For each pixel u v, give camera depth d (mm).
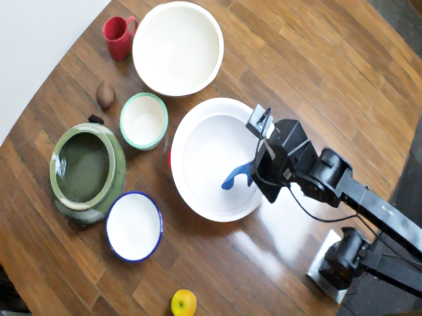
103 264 941
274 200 791
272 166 755
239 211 887
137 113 1044
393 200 1849
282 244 977
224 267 955
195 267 952
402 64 1162
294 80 1112
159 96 1077
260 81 1105
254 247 972
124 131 964
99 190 981
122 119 971
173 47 1113
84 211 901
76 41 1120
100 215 919
